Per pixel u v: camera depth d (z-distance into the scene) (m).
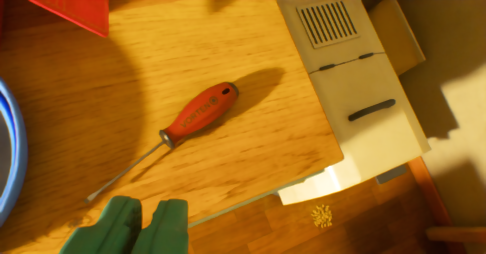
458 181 1.133
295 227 1.124
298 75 0.339
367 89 0.849
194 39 0.320
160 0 0.321
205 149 0.296
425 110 1.168
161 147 0.286
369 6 1.240
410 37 1.016
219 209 0.286
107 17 0.264
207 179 0.289
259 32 0.340
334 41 0.856
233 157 0.300
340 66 0.846
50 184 0.258
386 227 1.210
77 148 0.269
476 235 1.049
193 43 0.318
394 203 1.243
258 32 0.340
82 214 0.258
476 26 0.932
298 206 1.145
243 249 1.062
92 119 0.278
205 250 1.032
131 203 0.131
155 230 0.116
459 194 1.145
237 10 0.340
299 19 0.850
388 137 0.829
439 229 1.190
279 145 0.315
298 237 1.118
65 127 0.271
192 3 0.329
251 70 0.327
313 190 0.833
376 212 1.215
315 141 0.325
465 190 1.119
